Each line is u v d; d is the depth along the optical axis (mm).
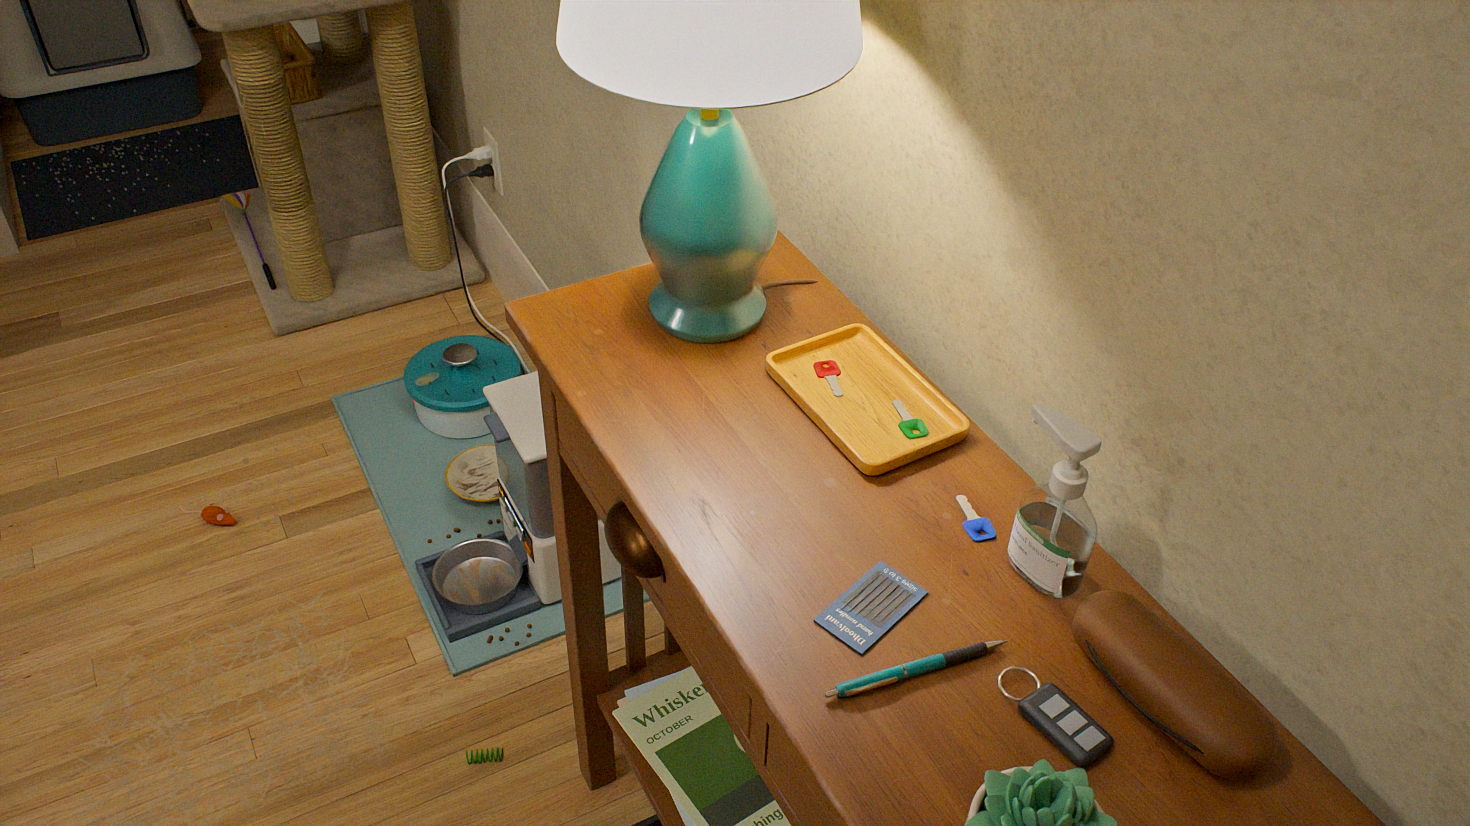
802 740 817
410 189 2435
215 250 2660
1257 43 720
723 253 1066
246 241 2635
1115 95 835
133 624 1883
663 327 1147
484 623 1872
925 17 999
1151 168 826
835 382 1091
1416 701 760
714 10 871
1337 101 684
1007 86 933
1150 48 795
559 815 1652
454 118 2525
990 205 996
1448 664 730
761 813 1410
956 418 1051
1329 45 679
